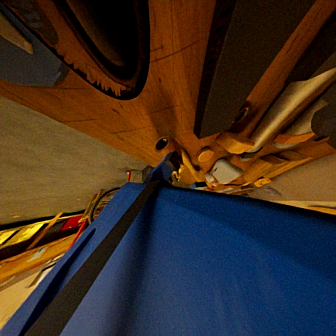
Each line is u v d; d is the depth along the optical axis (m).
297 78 0.154
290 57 0.149
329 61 0.139
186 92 0.135
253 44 0.100
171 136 0.198
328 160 0.578
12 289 2.475
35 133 0.899
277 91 0.180
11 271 2.356
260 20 0.092
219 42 0.103
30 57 0.094
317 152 0.497
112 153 1.202
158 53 0.106
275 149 0.385
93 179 1.656
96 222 0.065
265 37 0.100
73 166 1.284
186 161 0.260
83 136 0.948
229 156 0.355
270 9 0.091
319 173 0.648
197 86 0.134
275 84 0.169
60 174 1.379
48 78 0.101
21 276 2.537
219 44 0.096
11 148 0.997
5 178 1.293
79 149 1.069
